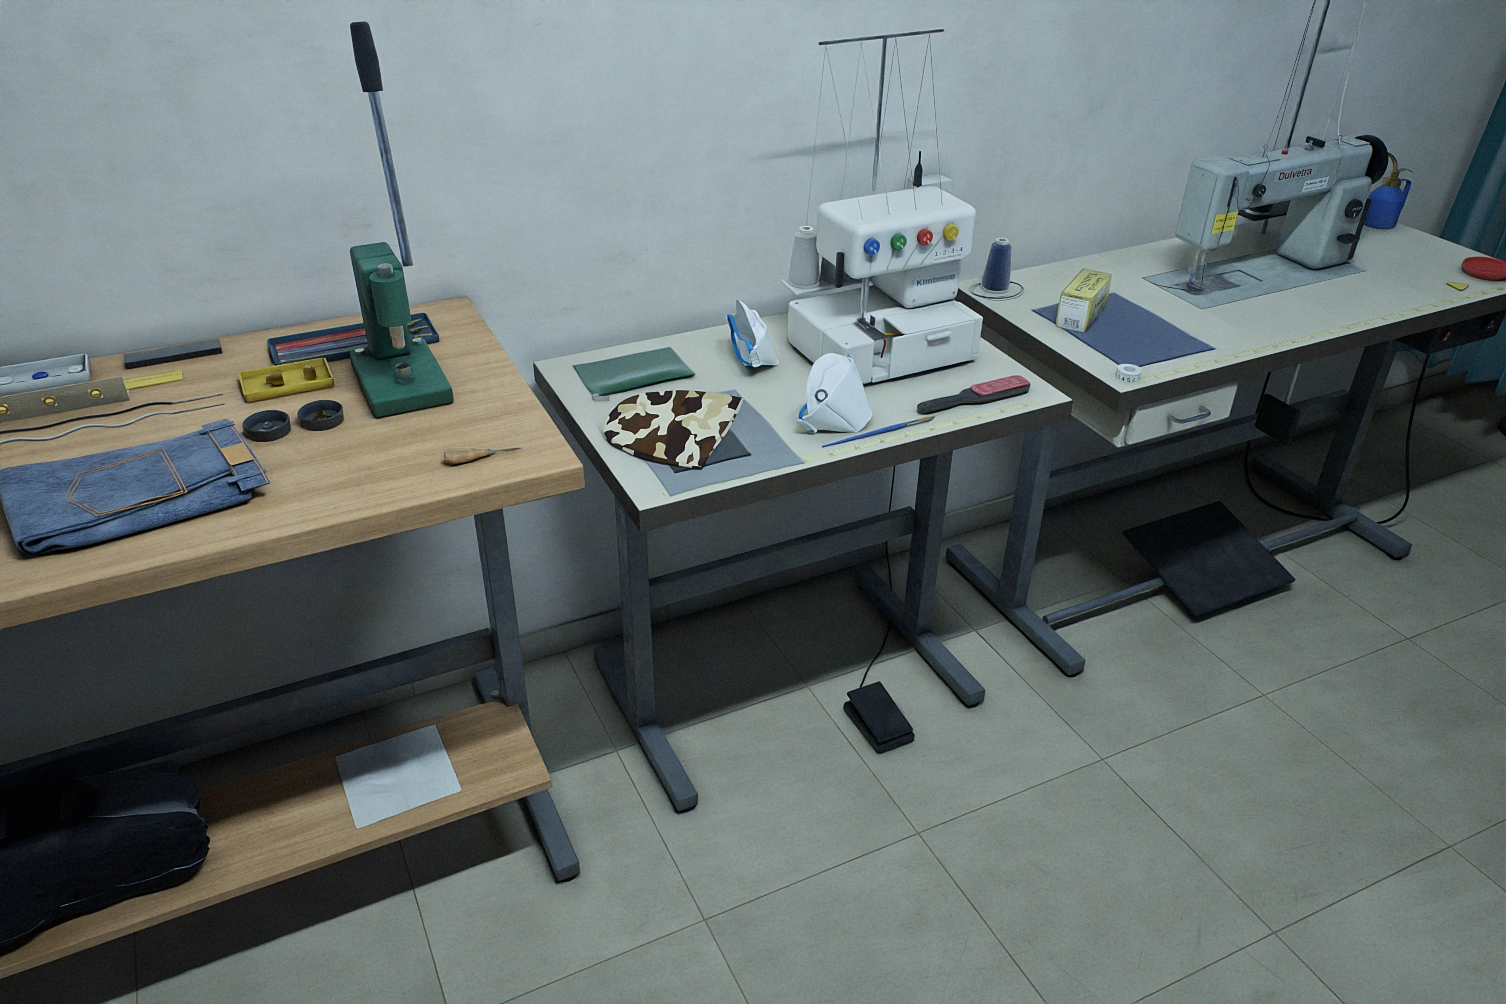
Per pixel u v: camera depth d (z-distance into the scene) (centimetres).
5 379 180.1
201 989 194.2
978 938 203.6
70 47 166.8
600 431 198.2
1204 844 221.5
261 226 190.0
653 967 198.0
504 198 205.4
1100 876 214.9
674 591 230.6
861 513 286.0
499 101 196.5
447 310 205.0
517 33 192.2
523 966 198.0
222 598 221.0
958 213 208.0
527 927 204.3
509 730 213.5
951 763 237.6
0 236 174.8
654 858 216.8
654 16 200.8
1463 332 255.6
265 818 196.1
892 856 217.9
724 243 229.7
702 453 190.8
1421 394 368.3
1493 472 333.7
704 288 233.0
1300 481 320.3
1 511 151.7
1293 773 236.9
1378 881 215.3
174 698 227.5
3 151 169.6
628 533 211.4
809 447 194.6
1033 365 240.1
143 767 189.9
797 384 213.2
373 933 203.1
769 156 224.3
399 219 169.8
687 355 222.5
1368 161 251.4
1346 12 272.1
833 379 195.3
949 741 242.7
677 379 214.3
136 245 183.4
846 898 210.0
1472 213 323.2
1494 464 337.4
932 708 250.8
